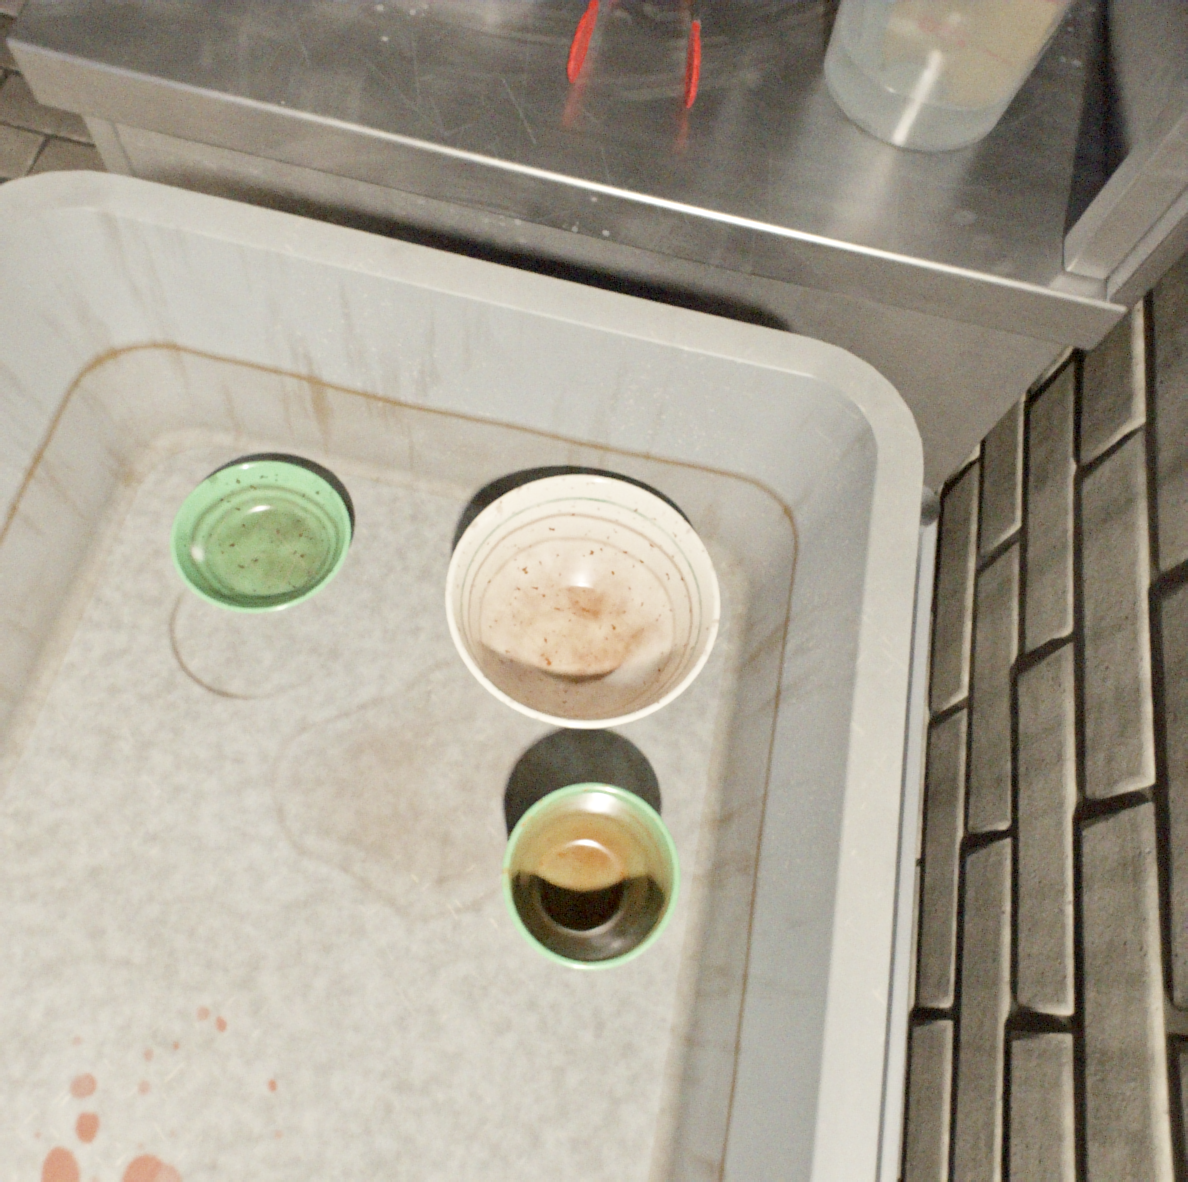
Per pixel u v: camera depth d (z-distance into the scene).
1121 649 0.563
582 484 0.432
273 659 0.442
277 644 0.445
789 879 0.347
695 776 0.445
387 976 0.399
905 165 0.570
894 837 0.319
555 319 0.380
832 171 0.562
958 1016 0.668
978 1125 0.604
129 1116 0.371
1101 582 0.600
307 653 0.445
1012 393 0.647
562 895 0.412
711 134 0.561
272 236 0.376
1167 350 0.587
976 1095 0.614
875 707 0.335
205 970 0.392
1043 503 0.703
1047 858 0.592
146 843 0.407
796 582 0.421
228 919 0.400
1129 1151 0.465
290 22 0.553
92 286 0.399
